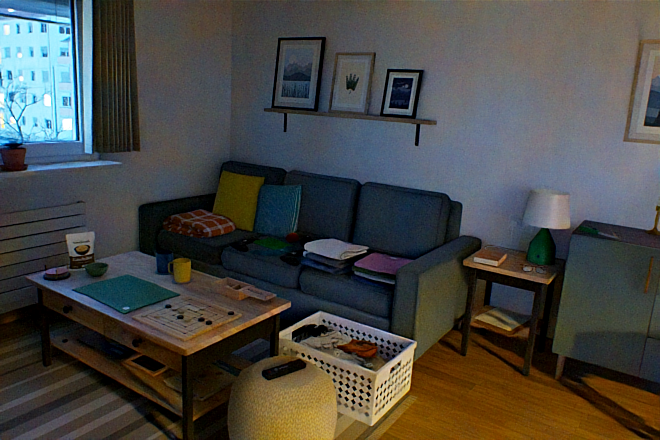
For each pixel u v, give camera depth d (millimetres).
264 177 3556
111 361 2335
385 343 2532
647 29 2537
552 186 2896
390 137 3402
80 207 3135
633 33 2572
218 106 4025
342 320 2654
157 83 3528
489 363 2812
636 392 2593
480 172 3109
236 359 2424
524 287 2641
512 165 3000
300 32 3663
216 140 4068
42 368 2482
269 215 3427
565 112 2801
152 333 1921
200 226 3289
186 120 3789
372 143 3482
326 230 3330
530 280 2619
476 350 2955
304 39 3624
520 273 2595
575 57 2733
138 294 2266
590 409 2422
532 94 2880
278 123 3894
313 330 2561
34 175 2946
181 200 3683
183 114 3757
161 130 3622
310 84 3622
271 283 2964
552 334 3019
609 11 2614
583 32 2694
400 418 2274
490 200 3102
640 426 2306
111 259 2713
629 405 2472
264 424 1766
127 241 3544
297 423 1767
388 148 3422
